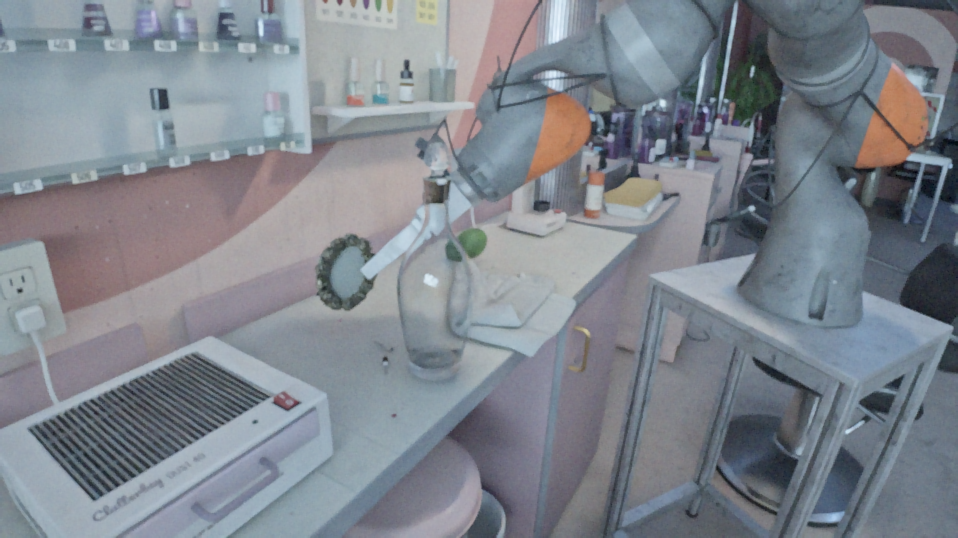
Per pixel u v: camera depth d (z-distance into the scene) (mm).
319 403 514
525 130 711
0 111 477
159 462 410
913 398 940
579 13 1490
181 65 641
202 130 689
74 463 399
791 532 836
